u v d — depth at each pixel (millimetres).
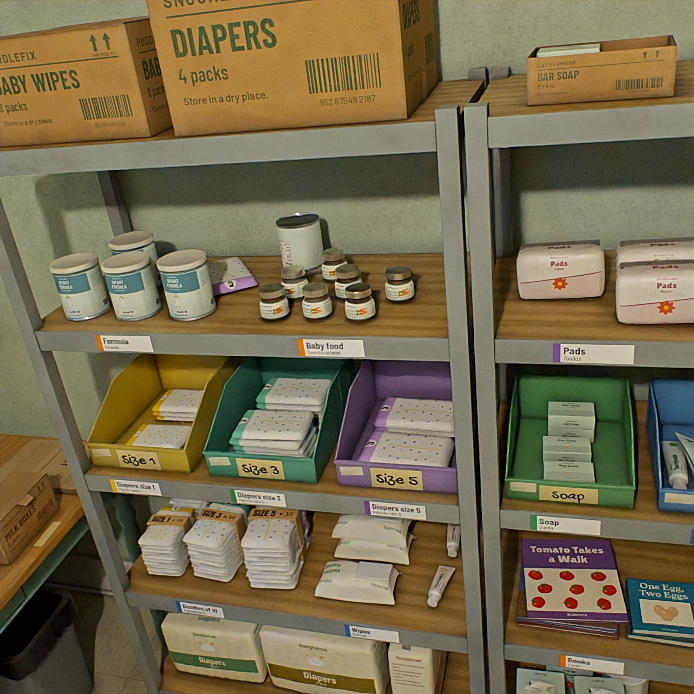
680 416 1621
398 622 1717
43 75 1337
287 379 1857
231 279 1657
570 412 1608
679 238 1347
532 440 1644
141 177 1860
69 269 1545
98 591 2669
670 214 1557
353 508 1558
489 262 1220
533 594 1697
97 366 2199
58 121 1373
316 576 1880
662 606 1628
